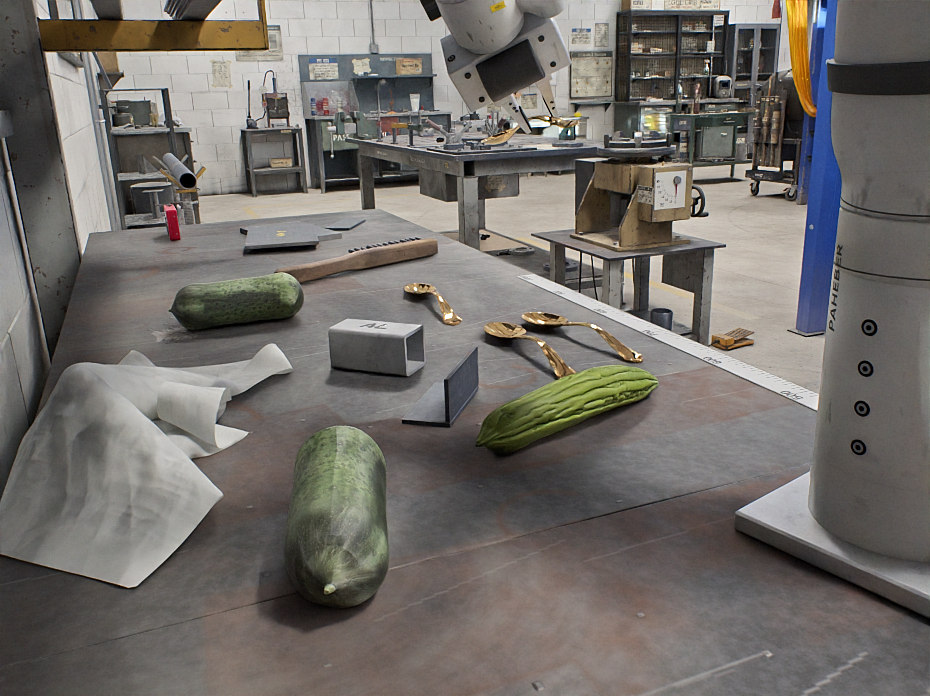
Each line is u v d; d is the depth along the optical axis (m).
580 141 4.205
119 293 1.082
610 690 0.342
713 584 0.412
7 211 1.317
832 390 0.419
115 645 0.380
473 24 0.734
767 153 7.968
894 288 0.376
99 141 5.295
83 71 4.590
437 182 5.013
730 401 0.649
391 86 10.334
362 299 1.010
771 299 4.346
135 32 1.363
